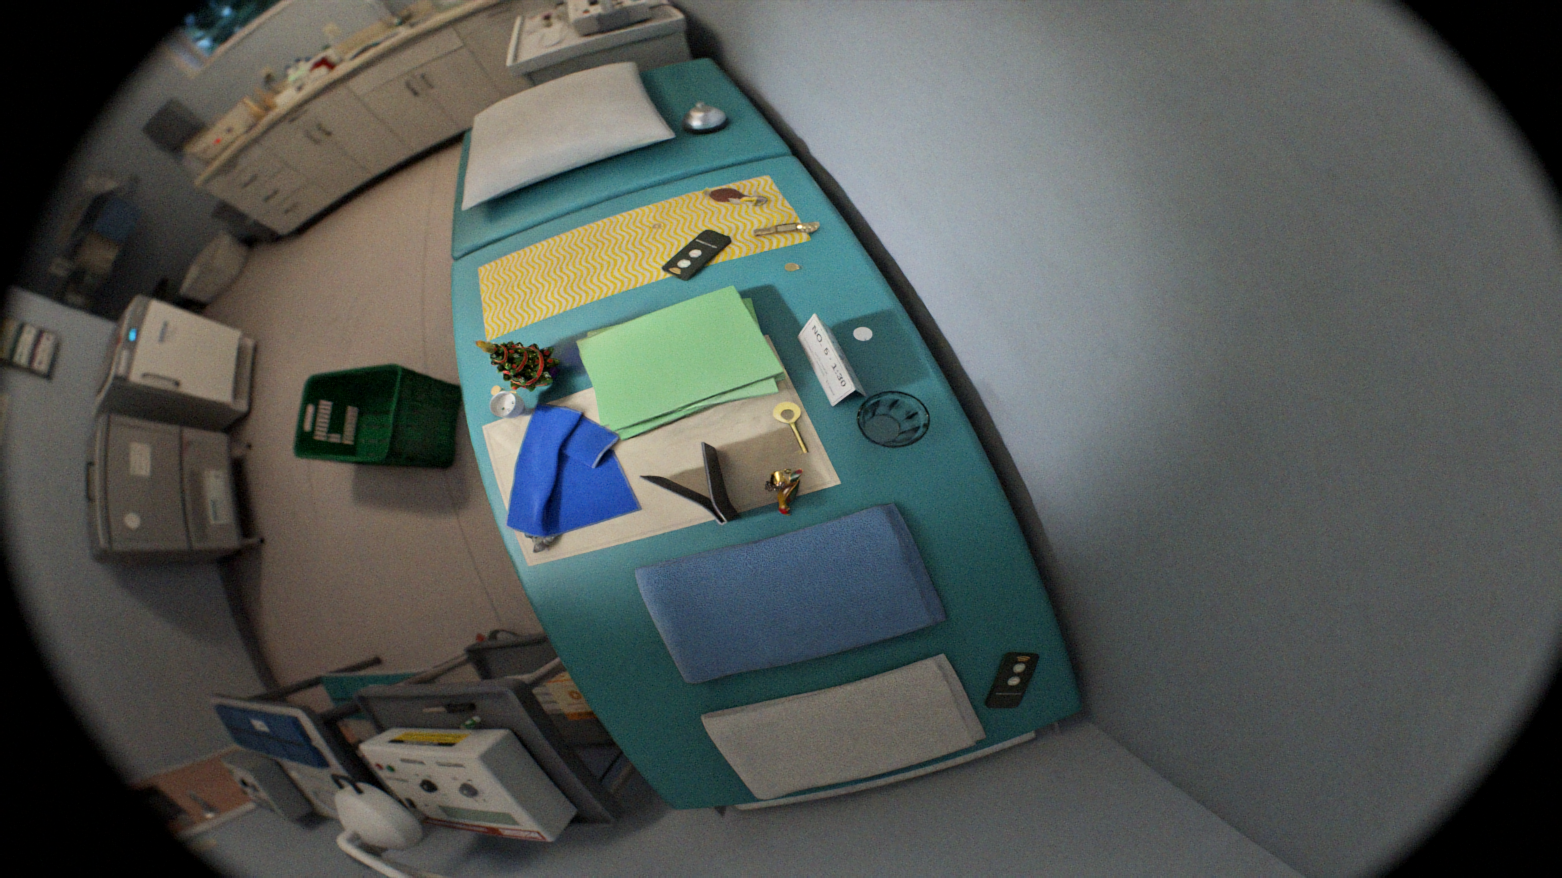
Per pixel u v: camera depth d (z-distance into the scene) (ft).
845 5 1.016
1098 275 0.994
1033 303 1.341
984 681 1.714
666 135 2.116
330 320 4.596
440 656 3.730
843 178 2.217
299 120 2.706
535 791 1.532
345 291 4.688
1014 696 1.667
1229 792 0.713
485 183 1.995
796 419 1.930
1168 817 0.874
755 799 1.583
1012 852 1.051
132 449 1.895
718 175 2.234
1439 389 0.270
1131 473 1.212
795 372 1.993
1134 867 0.658
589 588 1.816
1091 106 0.644
